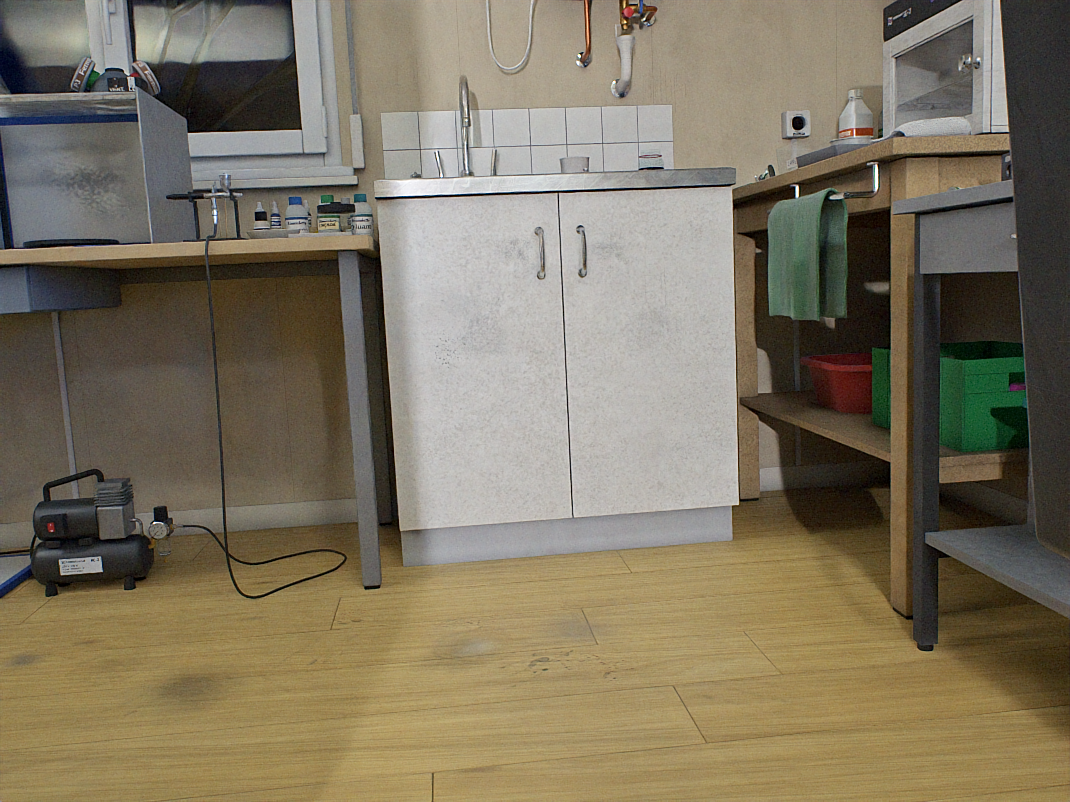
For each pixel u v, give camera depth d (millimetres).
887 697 1415
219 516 2585
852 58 2641
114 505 2111
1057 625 1659
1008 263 1251
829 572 2006
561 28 2538
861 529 2320
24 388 2491
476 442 2114
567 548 2232
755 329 2593
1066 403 506
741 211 2505
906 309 1642
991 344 2077
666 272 2116
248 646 1744
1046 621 1679
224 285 2518
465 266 2062
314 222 2525
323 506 2616
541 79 2548
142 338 2510
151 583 2160
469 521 2134
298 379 2572
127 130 2210
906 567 1703
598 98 2572
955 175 1629
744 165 2643
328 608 1932
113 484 2102
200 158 2494
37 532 2083
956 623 1690
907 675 1487
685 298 2129
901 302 1656
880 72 2656
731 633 1695
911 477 1681
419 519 2120
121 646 1776
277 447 2588
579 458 2146
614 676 1537
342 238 1900
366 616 1874
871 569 2013
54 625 1909
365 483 2008
